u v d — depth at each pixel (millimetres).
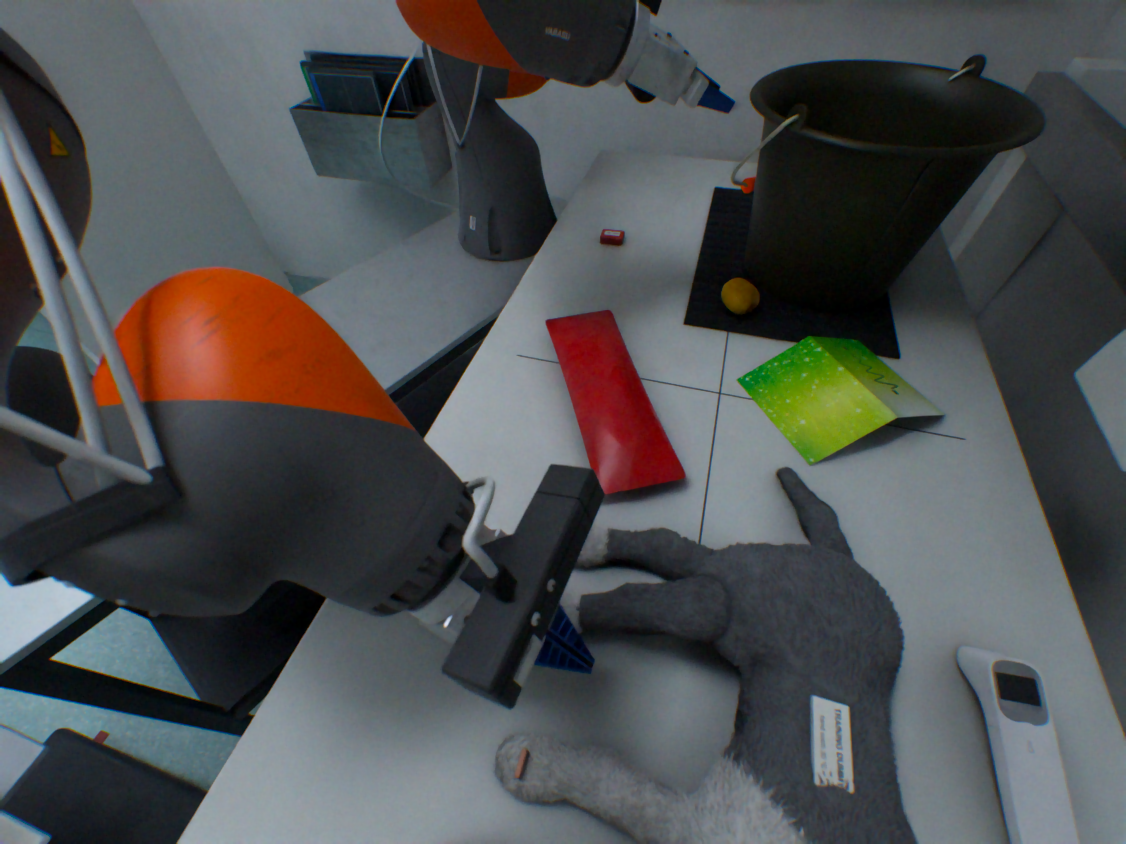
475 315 929
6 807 907
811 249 626
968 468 524
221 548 201
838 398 553
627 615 379
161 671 1167
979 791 349
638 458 504
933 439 550
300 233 1877
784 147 576
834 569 364
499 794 357
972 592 440
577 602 408
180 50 1450
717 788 299
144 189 1510
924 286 732
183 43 1431
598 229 869
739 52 1070
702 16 1042
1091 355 763
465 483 328
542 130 1319
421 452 273
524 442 566
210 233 1740
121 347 201
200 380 199
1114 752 361
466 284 996
